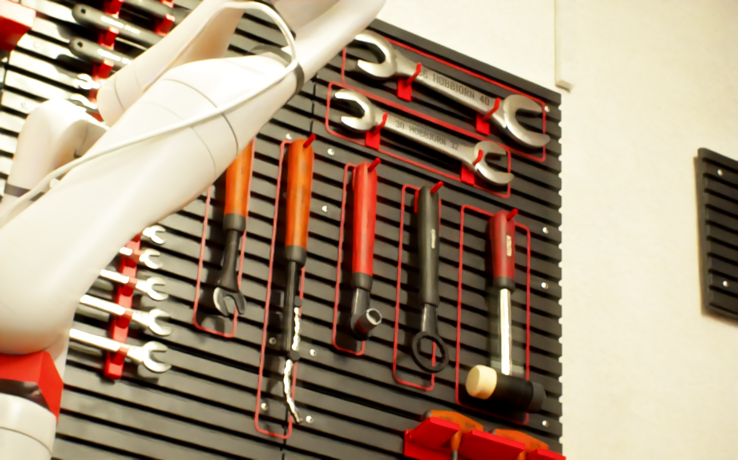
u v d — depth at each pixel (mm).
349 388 2139
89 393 1949
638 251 2566
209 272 2099
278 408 2070
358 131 2304
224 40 1535
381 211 2288
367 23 1485
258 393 2062
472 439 2143
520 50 2609
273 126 2249
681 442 2449
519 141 2458
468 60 2497
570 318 2433
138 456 1948
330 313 2172
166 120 1346
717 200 2665
